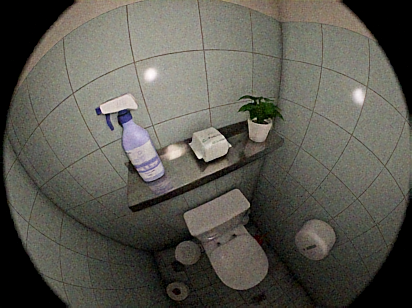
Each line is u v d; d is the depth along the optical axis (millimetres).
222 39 263
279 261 893
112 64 188
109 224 506
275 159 710
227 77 357
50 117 137
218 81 355
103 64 173
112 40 144
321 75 261
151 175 322
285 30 261
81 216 374
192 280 863
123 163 370
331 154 349
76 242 277
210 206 738
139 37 176
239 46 295
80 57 117
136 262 700
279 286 656
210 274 913
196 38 238
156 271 876
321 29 127
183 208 715
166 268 963
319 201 451
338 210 333
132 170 380
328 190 391
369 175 174
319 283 338
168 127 379
